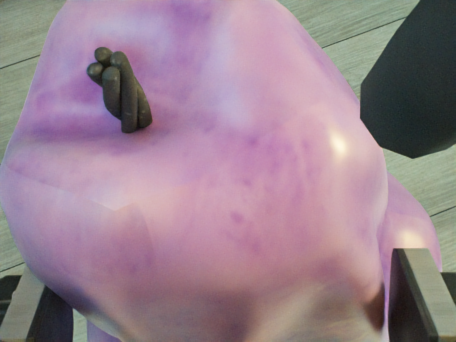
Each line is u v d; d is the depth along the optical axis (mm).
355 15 1751
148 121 168
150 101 171
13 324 170
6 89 1686
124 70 154
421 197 1589
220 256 158
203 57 168
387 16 1750
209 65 167
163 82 170
